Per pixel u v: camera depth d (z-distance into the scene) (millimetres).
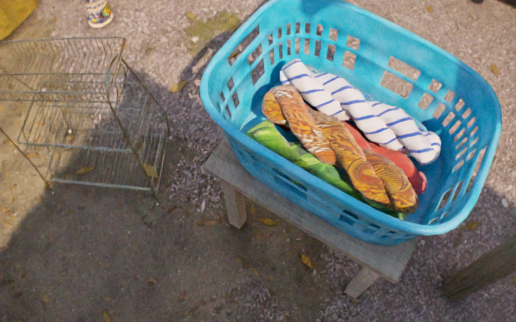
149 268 1351
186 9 1854
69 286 1317
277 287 1327
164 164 1515
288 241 1394
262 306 1301
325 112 1004
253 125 1110
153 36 1784
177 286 1327
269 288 1326
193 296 1313
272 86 1160
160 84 1669
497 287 1305
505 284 1308
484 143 847
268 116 991
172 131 1574
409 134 926
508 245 916
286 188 956
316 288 1325
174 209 1442
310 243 1390
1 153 1538
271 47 1058
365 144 988
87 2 1681
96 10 1732
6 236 1387
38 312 1268
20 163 1518
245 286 1329
